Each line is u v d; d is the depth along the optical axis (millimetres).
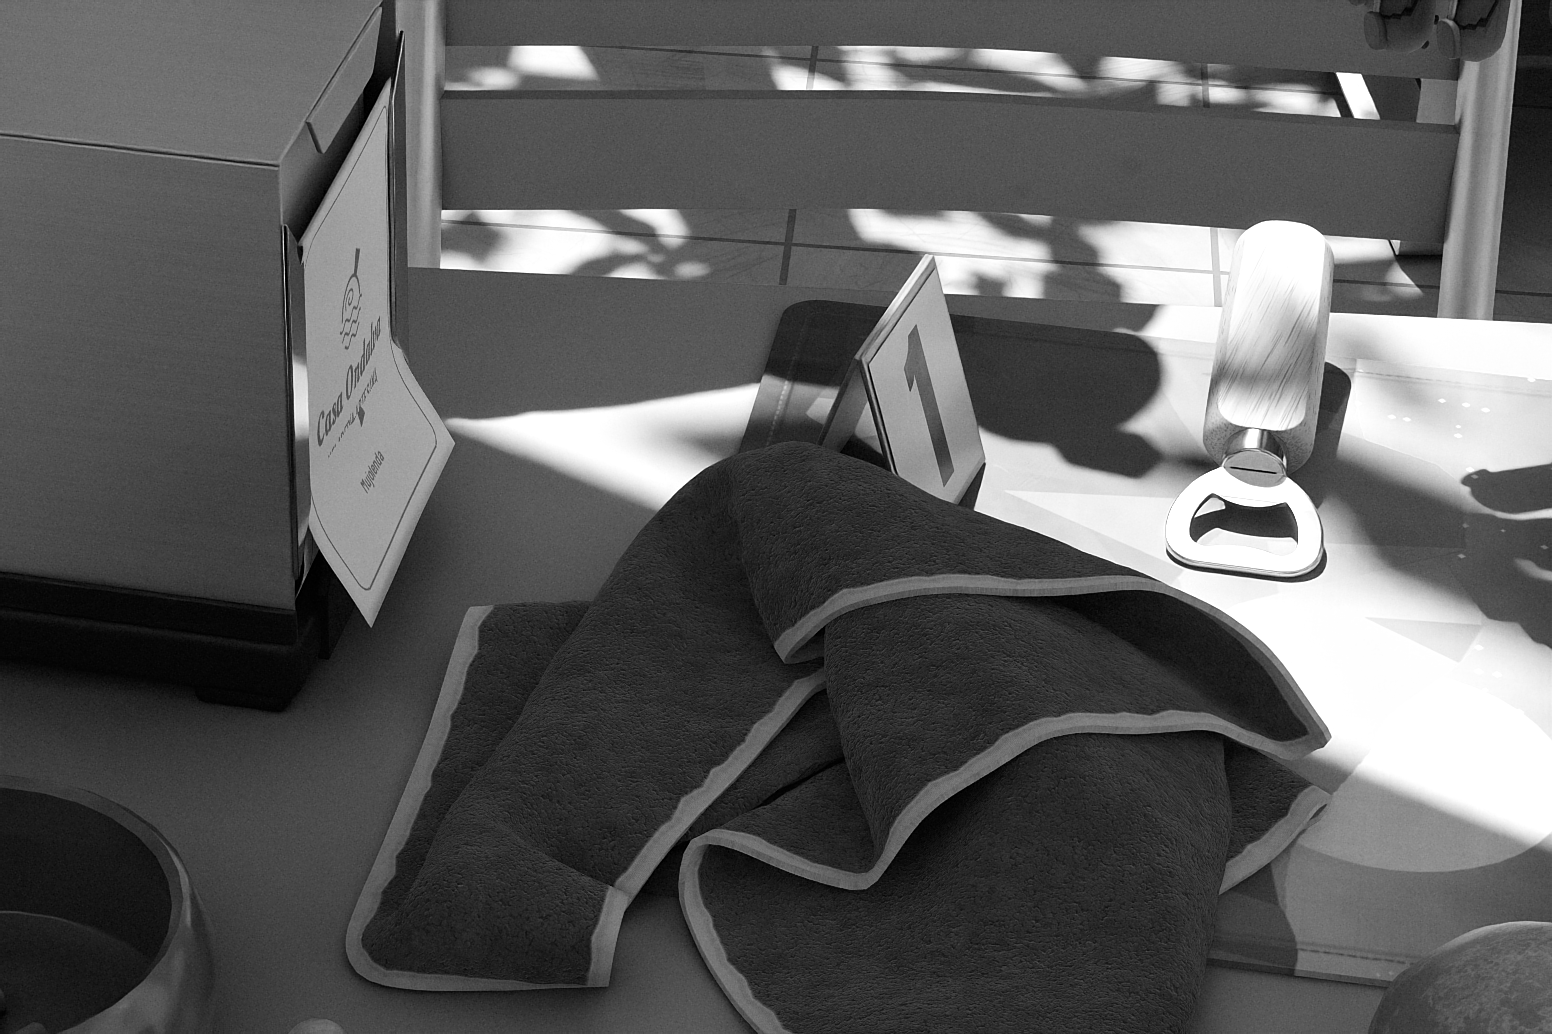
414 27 1477
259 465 908
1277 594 1005
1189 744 914
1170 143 1514
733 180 1522
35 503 925
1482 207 1509
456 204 1518
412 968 854
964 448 1040
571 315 1119
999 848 876
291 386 895
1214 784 909
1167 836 881
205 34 918
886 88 2941
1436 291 2704
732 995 859
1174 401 1087
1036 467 1054
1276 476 1036
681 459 1054
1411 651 985
